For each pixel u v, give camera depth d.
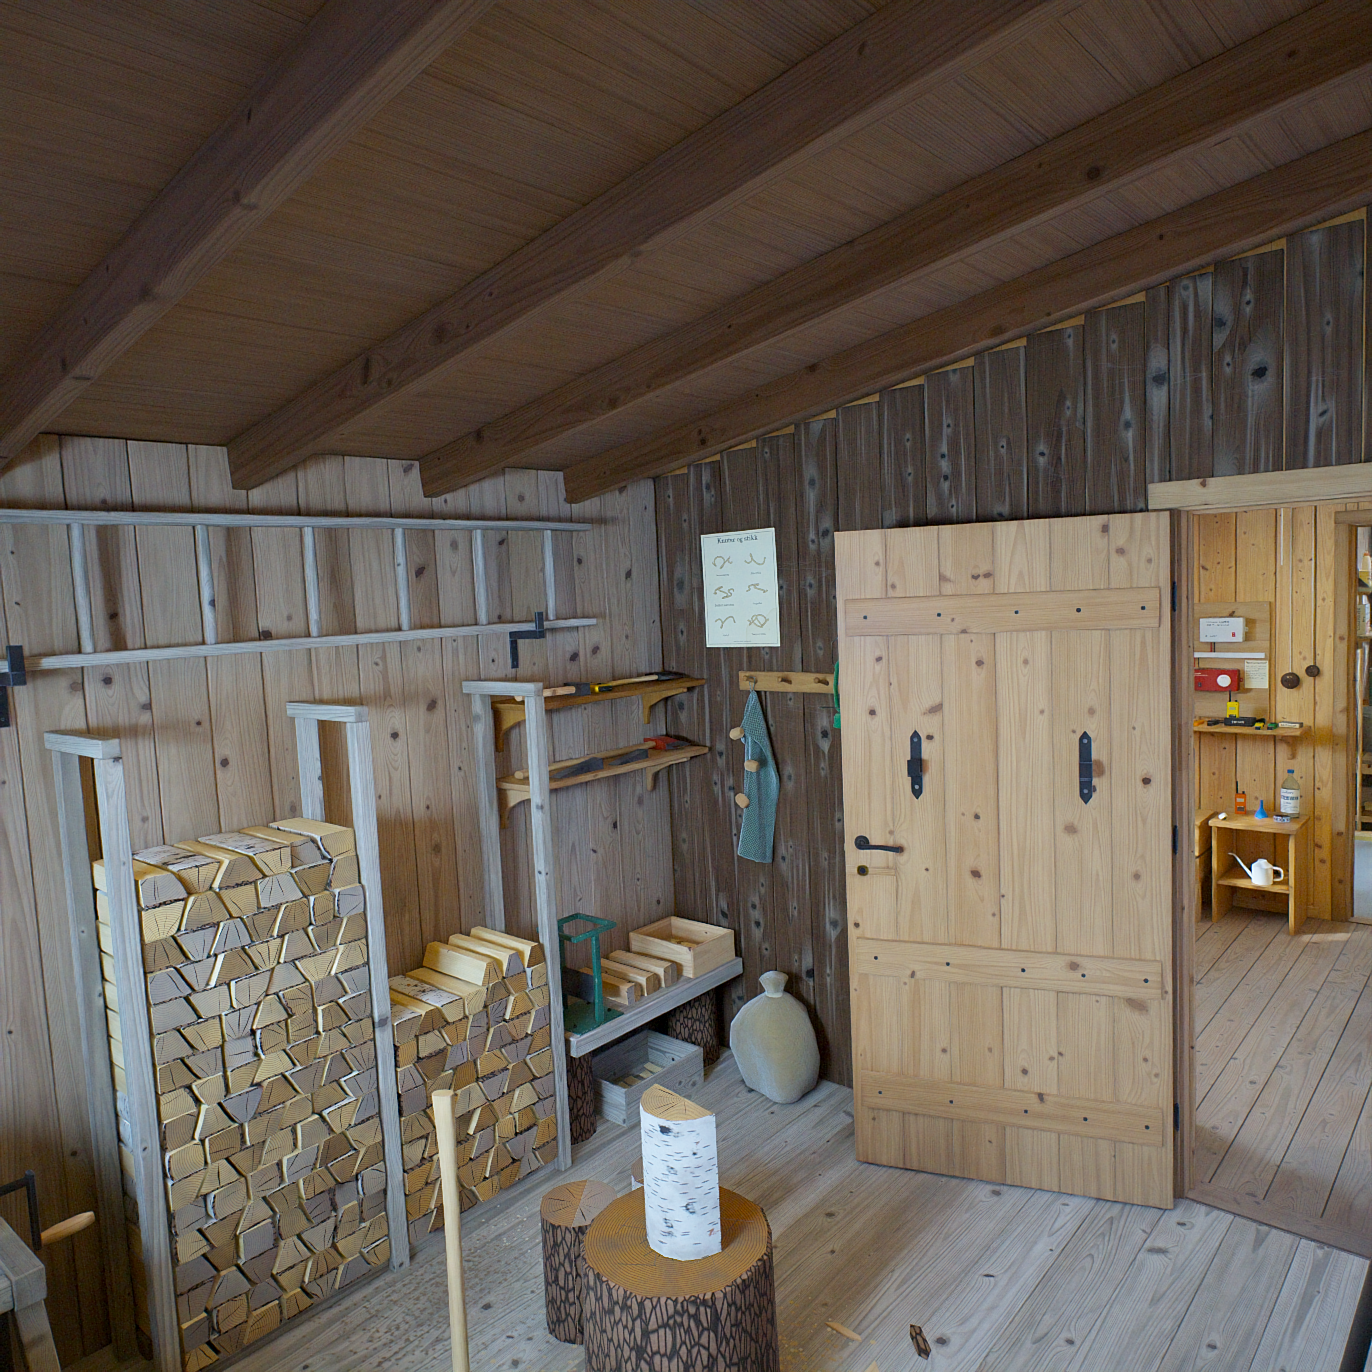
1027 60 1.578
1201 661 5.379
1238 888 5.388
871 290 2.102
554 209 1.779
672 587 3.969
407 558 3.143
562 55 1.373
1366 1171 3.015
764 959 3.847
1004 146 1.837
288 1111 2.518
